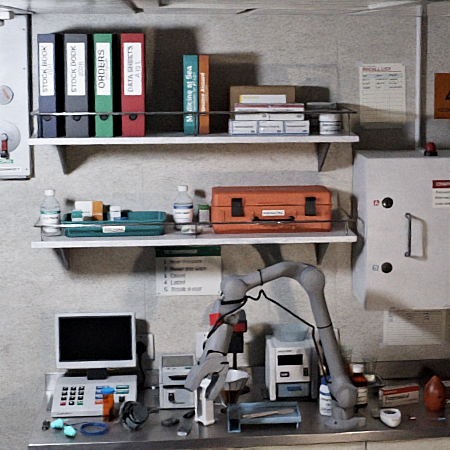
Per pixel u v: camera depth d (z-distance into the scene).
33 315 3.645
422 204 3.530
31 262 3.622
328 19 3.682
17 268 3.617
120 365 3.599
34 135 3.393
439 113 3.780
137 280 3.688
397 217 3.522
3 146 3.501
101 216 3.567
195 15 3.609
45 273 3.634
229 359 3.773
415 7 2.772
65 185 3.609
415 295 3.564
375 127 3.752
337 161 3.748
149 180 3.653
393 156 3.551
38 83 3.293
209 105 3.654
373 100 3.739
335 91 3.717
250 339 3.776
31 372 3.668
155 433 3.284
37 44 3.279
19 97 3.501
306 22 3.671
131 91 3.339
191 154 3.665
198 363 3.239
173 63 3.617
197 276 3.715
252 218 3.523
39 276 3.632
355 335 3.835
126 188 3.643
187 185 3.589
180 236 3.469
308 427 3.358
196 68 3.422
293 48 3.675
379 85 3.736
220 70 3.645
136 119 3.352
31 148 3.576
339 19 3.688
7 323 3.634
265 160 3.707
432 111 3.780
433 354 3.891
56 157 3.593
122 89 3.334
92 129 3.580
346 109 3.604
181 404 3.506
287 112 3.402
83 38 3.296
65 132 3.508
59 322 3.571
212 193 3.591
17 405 3.674
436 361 3.873
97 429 3.308
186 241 3.422
